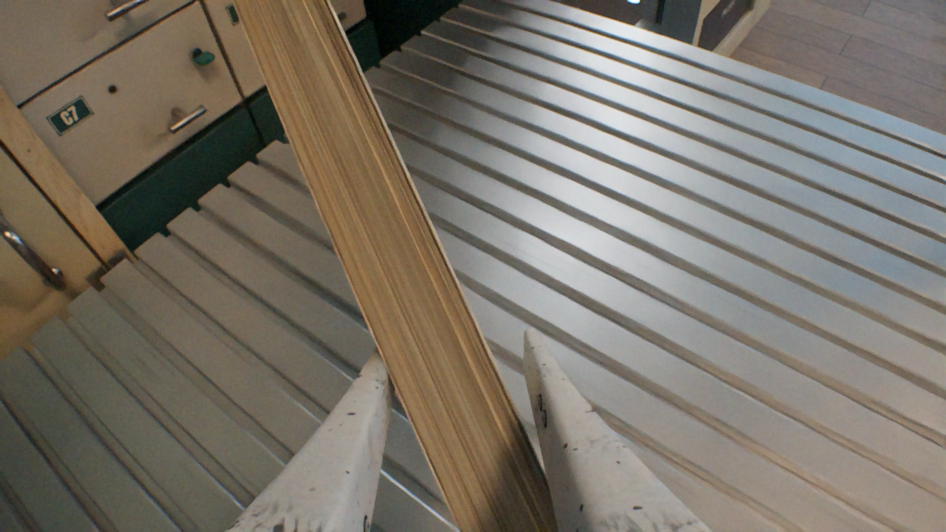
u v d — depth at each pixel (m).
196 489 0.382
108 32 0.685
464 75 0.652
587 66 0.636
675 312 0.440
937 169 0.510
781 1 2.287
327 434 0.100
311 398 0.420
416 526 0.360
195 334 0.459
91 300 0.487
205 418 0.414
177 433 0.421
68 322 0.489
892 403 0.382
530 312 0.450
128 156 0.779
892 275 0.445
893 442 0.366
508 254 0.486
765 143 0.545
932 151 0.529
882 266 0.451
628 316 0.441
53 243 0.568
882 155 0.528
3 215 0.516
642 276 0.463
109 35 0.687
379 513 0.366
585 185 0.539
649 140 0.558
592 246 0.484
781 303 0.438
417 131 0.589
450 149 0.569
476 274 0.475
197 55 0.787
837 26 2.160
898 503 0.342
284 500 0.082
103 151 0.747
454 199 0.528
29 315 0.578
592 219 0.506
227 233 0.524
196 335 0.458
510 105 0.604
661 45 0.652
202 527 0.366
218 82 0.840
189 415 0.416
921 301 0.436
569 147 0.572
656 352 0.421
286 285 0.482
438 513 0.375
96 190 0.763
